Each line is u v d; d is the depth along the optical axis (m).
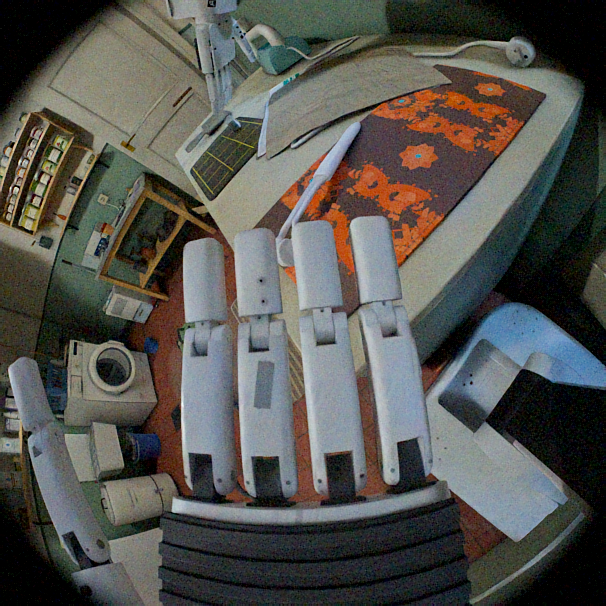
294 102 0.290
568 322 0.547
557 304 0.588
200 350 0.072
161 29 0.686
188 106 1.260
